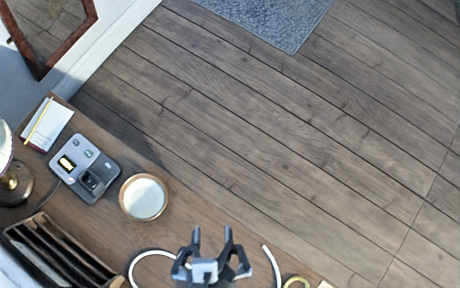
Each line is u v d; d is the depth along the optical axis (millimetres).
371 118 2254
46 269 999
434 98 2309
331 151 2185
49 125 1321
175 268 806
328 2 2507
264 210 2078
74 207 1241
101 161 1267
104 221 1230
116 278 1106
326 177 2138
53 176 1272
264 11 2467
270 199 2096
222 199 2092
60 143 1308
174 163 2148
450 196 2113
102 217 1233
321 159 2170
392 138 2217
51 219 1226
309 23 2446
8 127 1049
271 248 1214
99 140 1314
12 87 1835
